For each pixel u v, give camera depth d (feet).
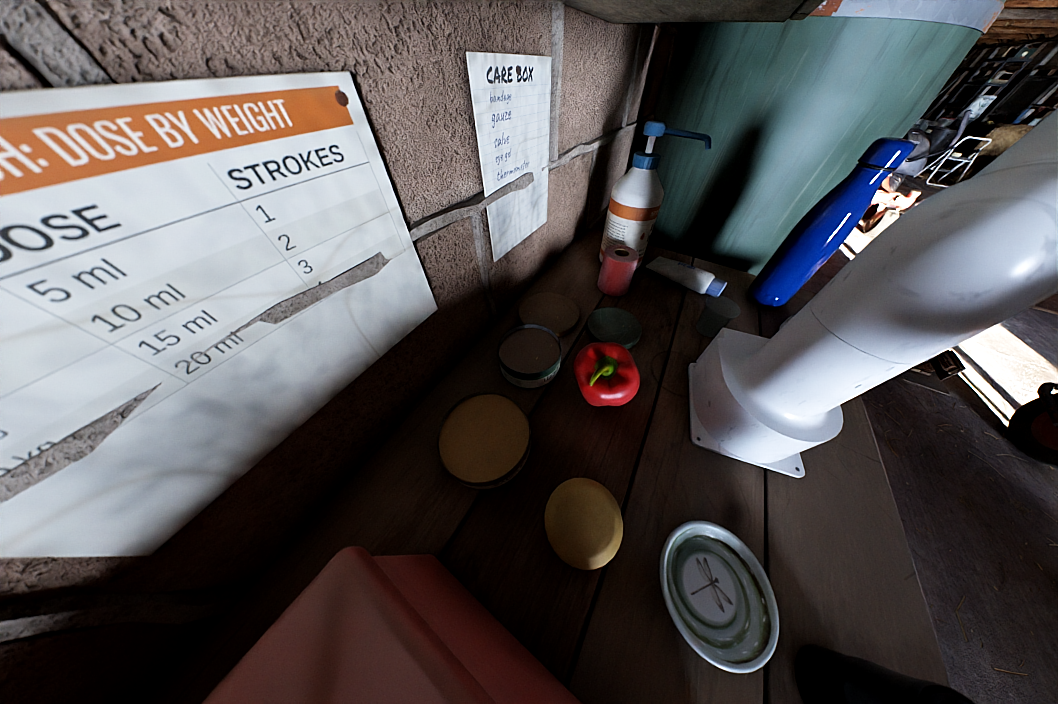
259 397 0.546
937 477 3.423
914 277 0.450
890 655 0.598
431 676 0.320
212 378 0.464
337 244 0.576
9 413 0.293
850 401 1.097
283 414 0.605
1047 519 3.050
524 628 0.645
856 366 0.583
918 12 1.027
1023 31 16.745
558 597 0.688
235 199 0.406
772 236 1.861
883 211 8.208
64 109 0.259
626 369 0.939
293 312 0.545
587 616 0.685
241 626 0.627
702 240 2.063
